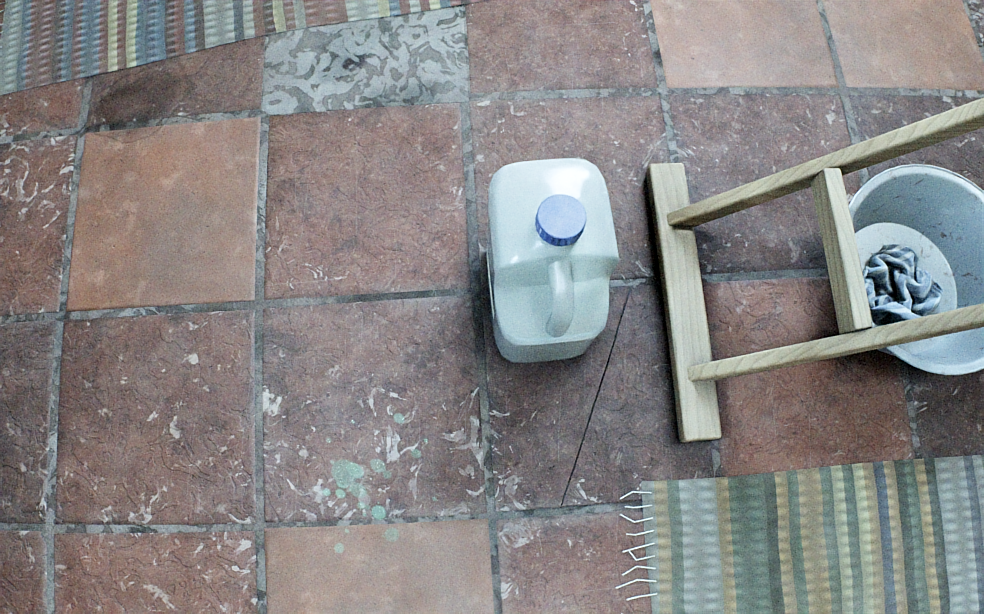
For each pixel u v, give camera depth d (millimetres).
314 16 1073
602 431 920
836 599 862
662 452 913
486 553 881
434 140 1023
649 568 874
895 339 714
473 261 979
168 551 874
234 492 894
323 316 956
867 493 896
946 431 922
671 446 915
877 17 1094
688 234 951
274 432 916
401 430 919
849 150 774
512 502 896
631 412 926
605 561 878
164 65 1054
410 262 976
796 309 964
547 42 1068
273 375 935
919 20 1096
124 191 1000
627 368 941
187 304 959
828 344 769
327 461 907
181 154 1015
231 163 1012
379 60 1056
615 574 874
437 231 988
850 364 945
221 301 960
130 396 924
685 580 868
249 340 946
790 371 942
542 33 1072
